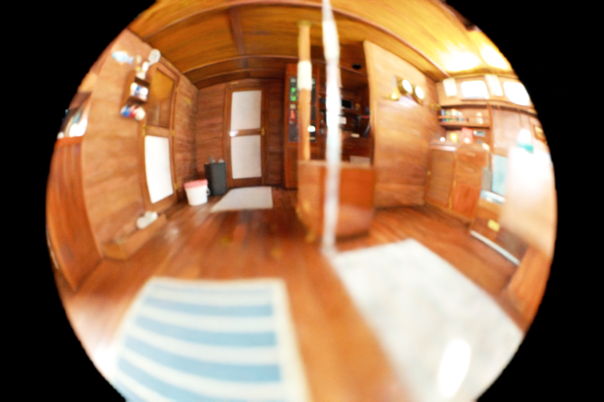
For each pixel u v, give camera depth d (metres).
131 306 0.322
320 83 2.390
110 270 0.431
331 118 0.653
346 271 0.706
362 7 0.420
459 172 1.132
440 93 1.222
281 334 0.405
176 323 0.356
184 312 0.414
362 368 0.276
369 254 0.829
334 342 0.377
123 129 0.628
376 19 0.538
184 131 1.872
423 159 1.579
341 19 0.675
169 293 0.477
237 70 1.748
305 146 1.284
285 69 1.759
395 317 0.426
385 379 0.223
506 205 0.285
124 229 0.795
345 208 0.918
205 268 0.689
